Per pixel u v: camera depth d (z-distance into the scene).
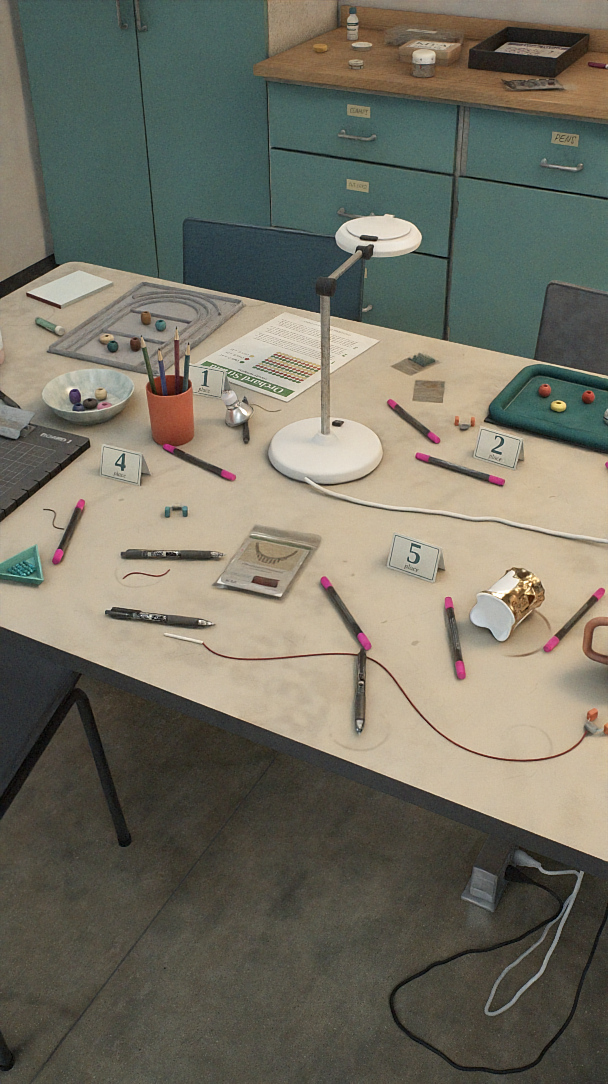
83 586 1.491
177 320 2.136
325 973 1.853
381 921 1.932
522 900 1.962
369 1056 1.737
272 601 1.461
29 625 1.428
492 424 1.819
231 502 1.647
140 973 1.857
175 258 3.793
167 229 3.746
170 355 2.023
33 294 2.238
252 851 2.055
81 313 2.182
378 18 3.486
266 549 1.544
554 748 1.246
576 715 1.287
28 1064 1.734
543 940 1.898
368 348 2.041
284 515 1.618
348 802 2.145
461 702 1.306
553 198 2.994
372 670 1.352
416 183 3.160
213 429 1.817
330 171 3.269
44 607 1.457
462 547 1.550
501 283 3.193
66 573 1.514
